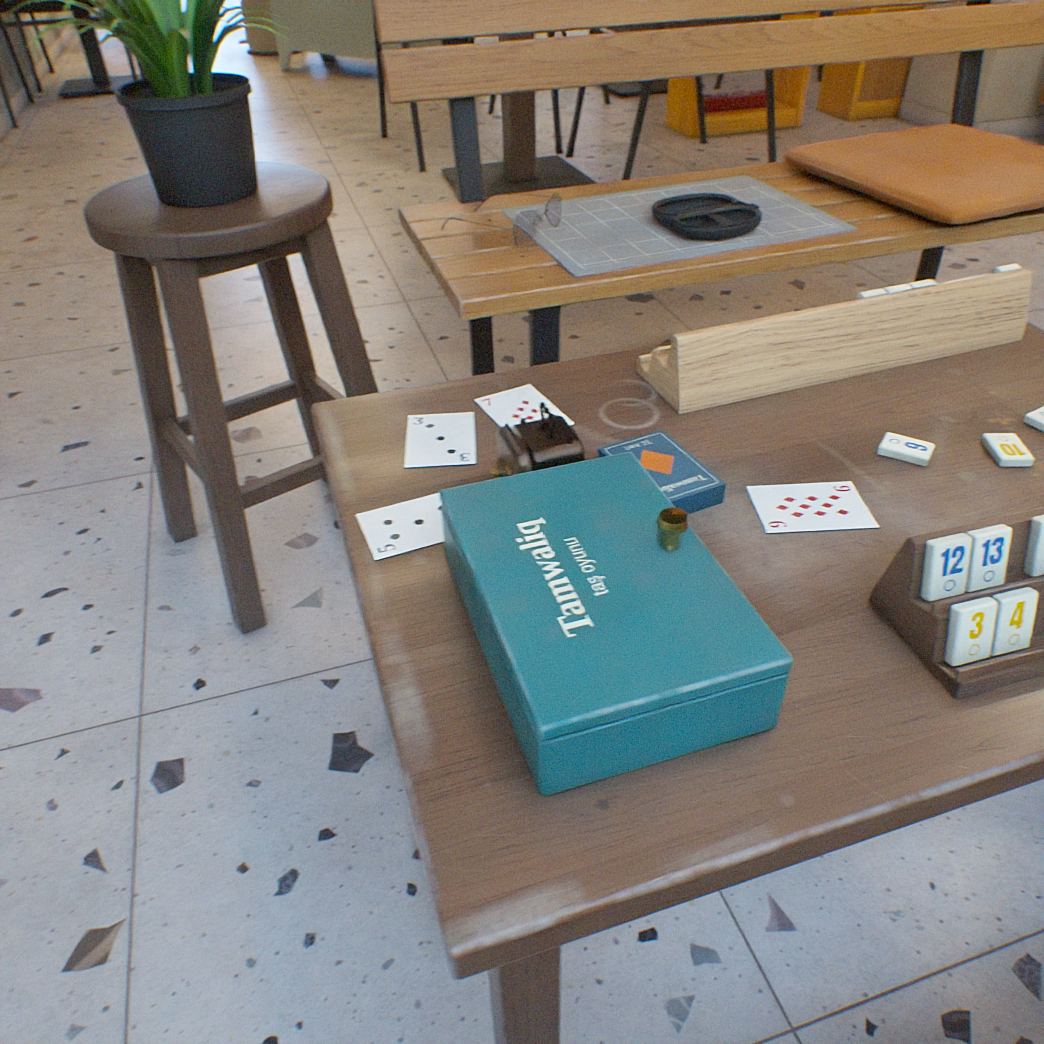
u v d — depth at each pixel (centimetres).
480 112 380.1
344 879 91.9
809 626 56.9
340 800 99.8
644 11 129.5
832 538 64.2
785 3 135.4
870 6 139.9
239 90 95.0
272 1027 80.3
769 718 49.3
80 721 109.9
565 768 45.8
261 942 86.7
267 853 94.6
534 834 45.1
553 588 51.5
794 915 87.8
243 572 116.9
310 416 141.2
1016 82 313.9
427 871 43.7
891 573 55.5
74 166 322.5
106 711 111.2
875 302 81.6
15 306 217.6
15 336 203.2
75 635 122.4
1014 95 316.8
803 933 86.3
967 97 155.8
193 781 102.3
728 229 118.1
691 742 48.2
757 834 44.8
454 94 126.2
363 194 287.1
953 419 77.4
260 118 379.6
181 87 94.6
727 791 46.9
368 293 219.6
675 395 78.9
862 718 50.7
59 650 120.1
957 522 65.4
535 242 122.0
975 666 51.2
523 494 59.3
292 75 459.0
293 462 157.3
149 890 91.4
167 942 86.9
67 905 90.2
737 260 115.1
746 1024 79.6
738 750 49.0
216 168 97.4
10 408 175.5
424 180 298.6
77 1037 79.9
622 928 87.1
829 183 141.2
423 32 121.7
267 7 493.5
